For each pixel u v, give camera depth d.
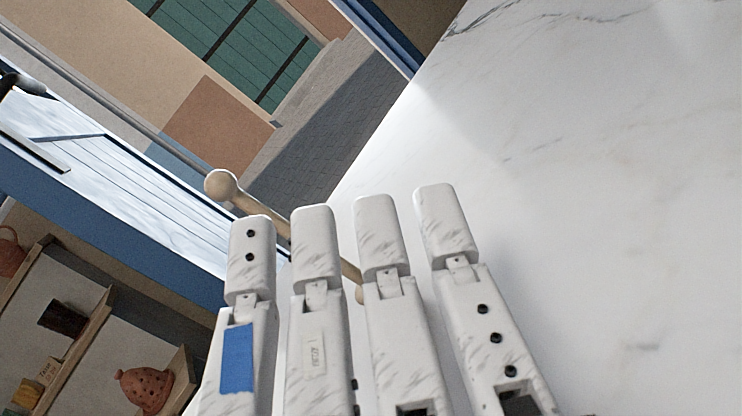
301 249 0.124
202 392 0.091
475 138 0.247
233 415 0.085
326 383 0.089
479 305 0.099
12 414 0.965
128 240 0.456
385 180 0.302
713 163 0.129
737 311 0.101
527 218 0.180
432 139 0.286
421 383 0.085
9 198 1.087
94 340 0.977
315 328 0.102
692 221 0.124
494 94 0.259
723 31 0.152
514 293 0.163
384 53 1.659
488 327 0.095
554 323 0.142
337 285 0.121
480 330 0.094
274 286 0.124
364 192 0.317
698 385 0.099
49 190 0.414
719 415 0.091
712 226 0.119
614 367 0.119
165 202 0.817
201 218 0.935
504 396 0.090
